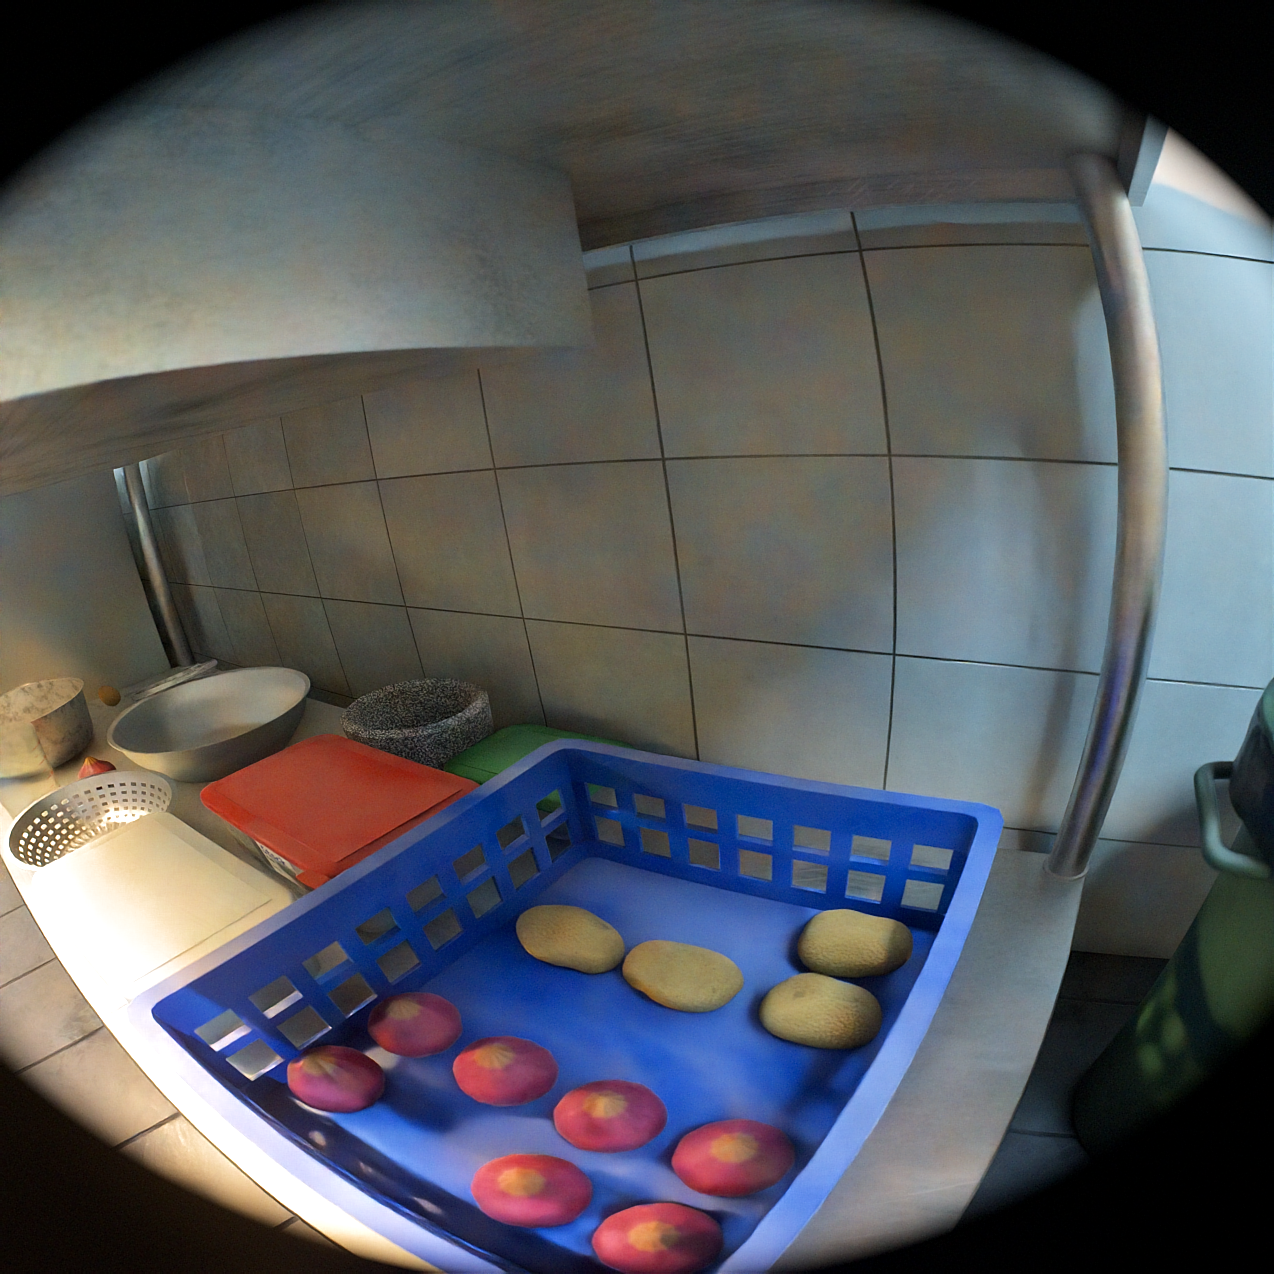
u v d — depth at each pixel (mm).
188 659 1345
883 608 576
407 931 452
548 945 468
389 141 263
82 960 455
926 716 591
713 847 634
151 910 424
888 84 225
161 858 499
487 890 597
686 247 525
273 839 536
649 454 636
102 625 1244
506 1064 337
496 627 839
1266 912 217
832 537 576
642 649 734
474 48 184
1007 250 391
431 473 796
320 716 1032
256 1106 279
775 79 232
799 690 653
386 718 841
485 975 477
